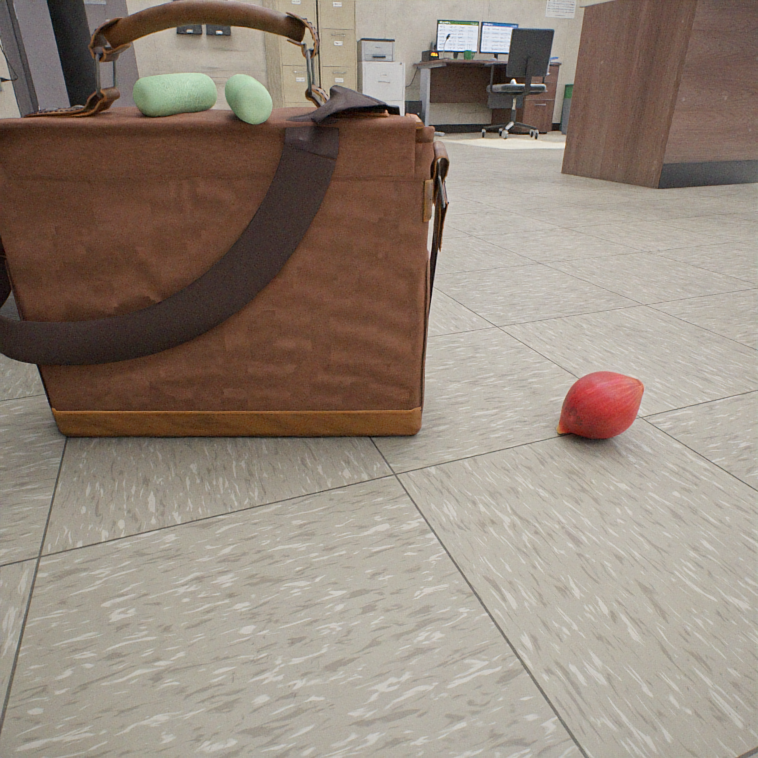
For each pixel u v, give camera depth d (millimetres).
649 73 2260
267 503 492
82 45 865
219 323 513
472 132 6911
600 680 341
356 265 497
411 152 459
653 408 645
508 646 362
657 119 2259
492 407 647
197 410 568
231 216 479
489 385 698
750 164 2433
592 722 318
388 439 586
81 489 510
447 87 6393
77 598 397
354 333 527
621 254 1307
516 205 1940
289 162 453
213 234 484
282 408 567
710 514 479
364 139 454
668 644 363
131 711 323
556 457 556
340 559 431
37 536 454
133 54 5174
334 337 527
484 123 6920
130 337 517
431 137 459
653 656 355
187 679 341
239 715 321
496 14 6416
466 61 5776
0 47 3782
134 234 485
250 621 380
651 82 2258
